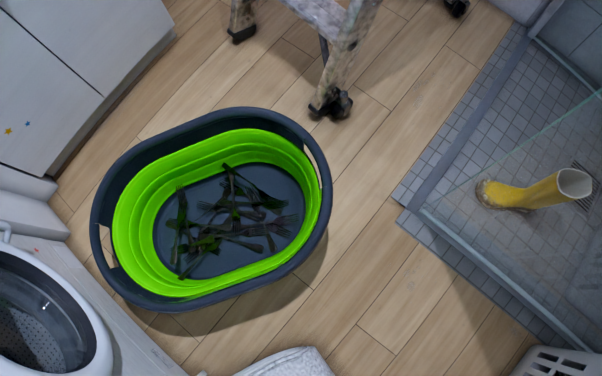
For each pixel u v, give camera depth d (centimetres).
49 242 97.5
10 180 91.0
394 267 99.4
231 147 95.3
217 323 99.4
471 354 92.5
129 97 116.6
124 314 98.4
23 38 68.7
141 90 116.7
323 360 91.0
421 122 107.6
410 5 116.9
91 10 80.0
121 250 87.2
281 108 111.5
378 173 105.2
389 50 113.5
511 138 104.2
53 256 92.3
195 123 83.5
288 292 100.0
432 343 94.2
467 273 97.2
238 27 109.9
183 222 105.8
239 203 103.6
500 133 104.8
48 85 83.8
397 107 109.1
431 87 109.8
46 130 92.7
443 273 98.0
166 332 99.7
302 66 114.1
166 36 116.5
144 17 96.8
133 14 92.6
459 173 103.1
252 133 90.7
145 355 87.0
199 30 120.2
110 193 84.6
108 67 98.4
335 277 100.0
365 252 100.9
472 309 95.2
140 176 90.2
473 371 91.4
